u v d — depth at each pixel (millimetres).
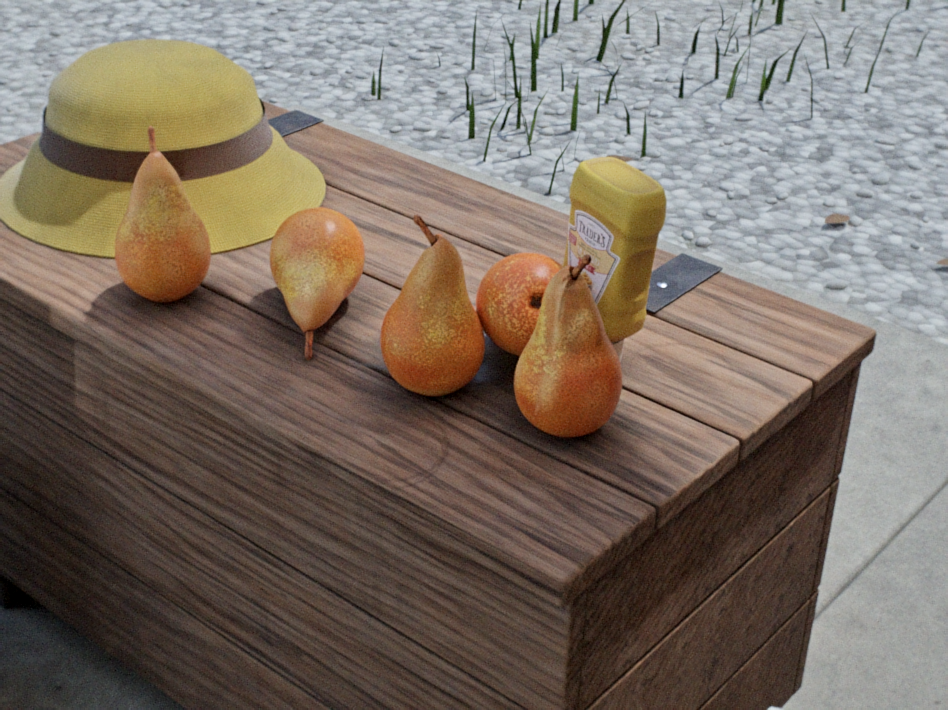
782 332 1121
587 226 1016
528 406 966
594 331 950
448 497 929
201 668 1232
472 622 967
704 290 1175
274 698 1172
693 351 1093
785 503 1126
